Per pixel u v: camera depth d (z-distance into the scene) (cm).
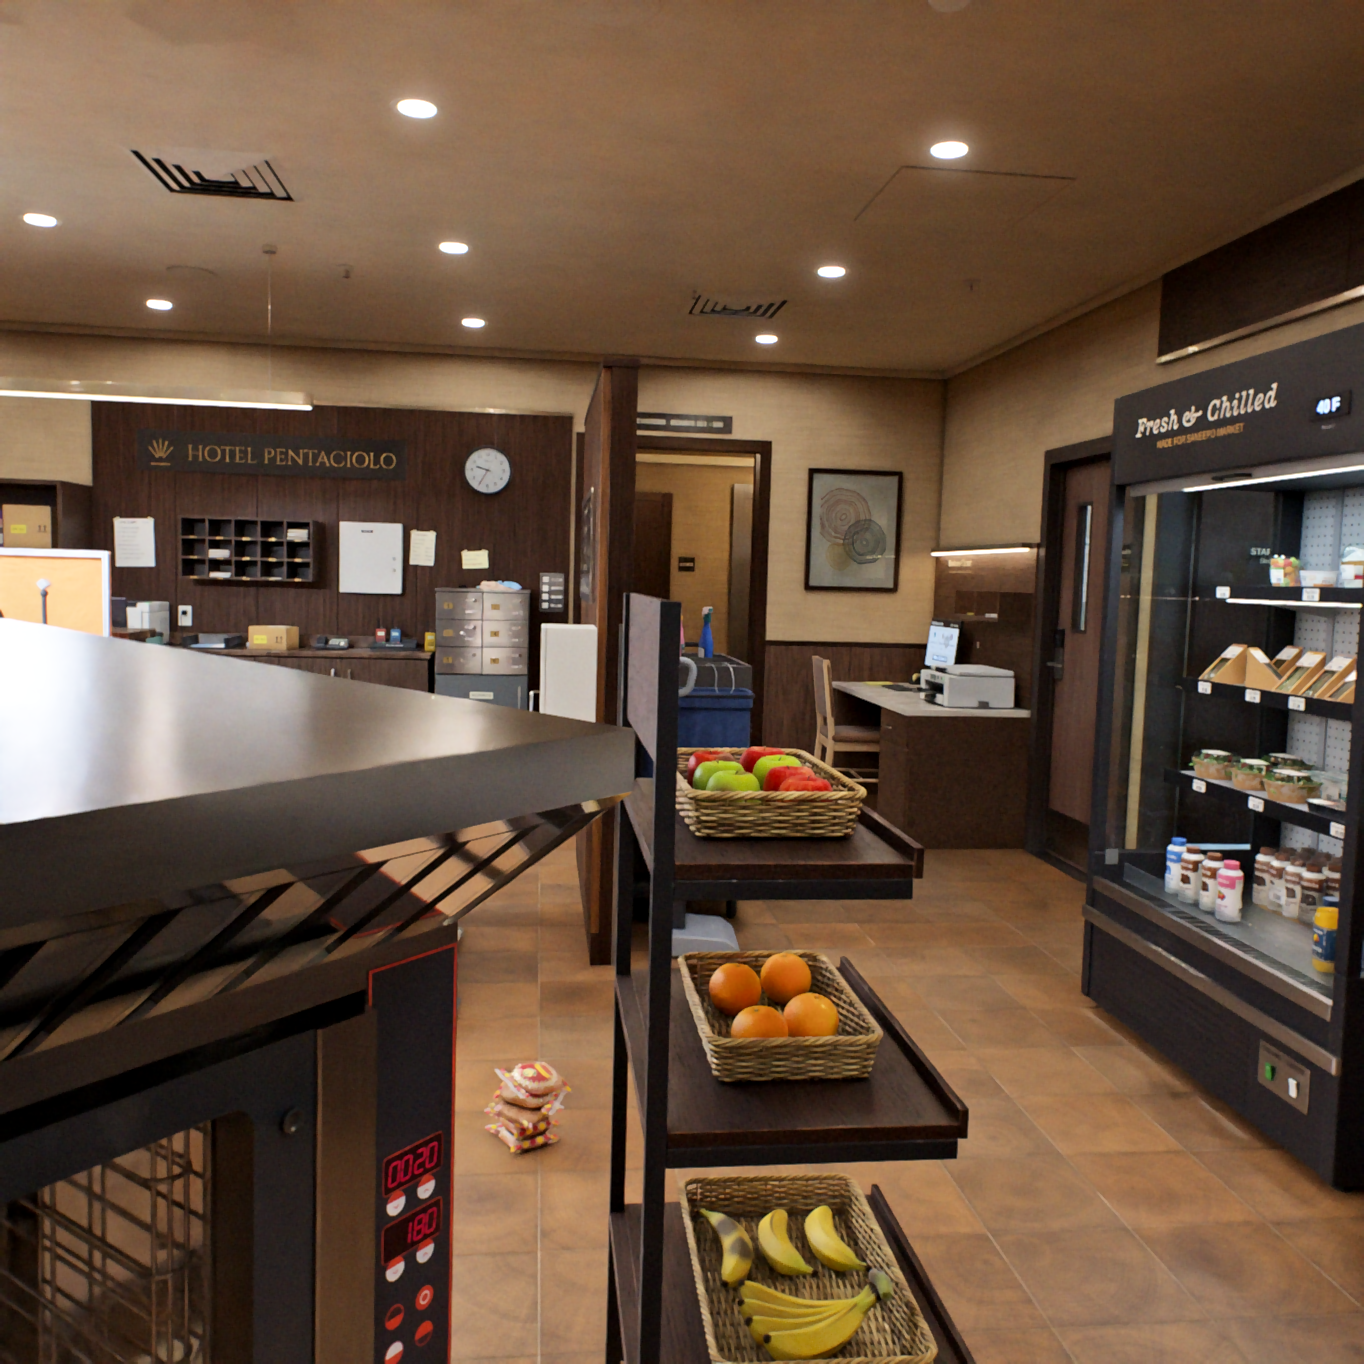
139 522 699.7
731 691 474.9
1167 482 352.6
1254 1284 237.4
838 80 320.5
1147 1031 350.8
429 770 69.4
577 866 553.0
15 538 656.9
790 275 525.5
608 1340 195.6
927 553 763.5
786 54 305.7
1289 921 341.6
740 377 738.9
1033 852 613.6
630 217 447.5
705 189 412.9
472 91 335.0
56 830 51.6
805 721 762.1
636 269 522.8
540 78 324.8
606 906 415.9
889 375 747.7
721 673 476.3
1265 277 421.1
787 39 297.3
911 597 764.6
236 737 72.4
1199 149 363.8
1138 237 455.5
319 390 708.1
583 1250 242.0
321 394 708.4
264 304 615.7
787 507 749.5
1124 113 337.8
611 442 402.6
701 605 1010.0
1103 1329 221.4
